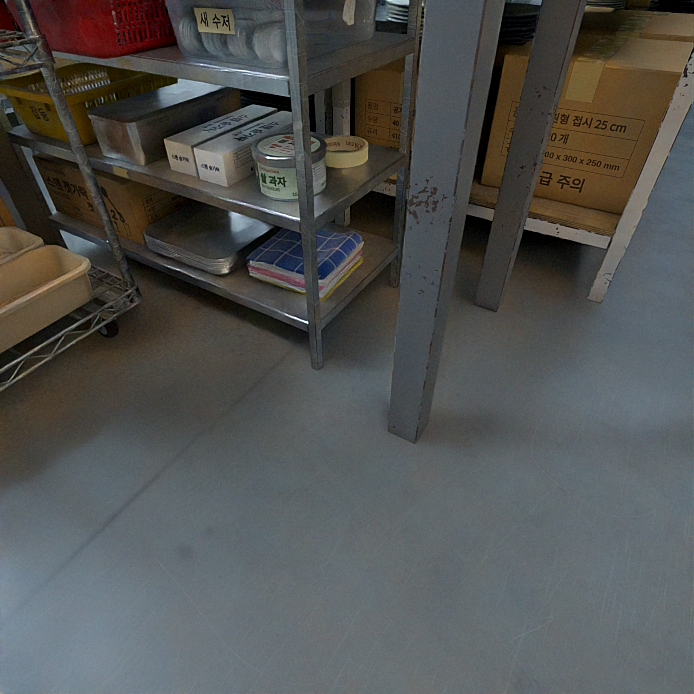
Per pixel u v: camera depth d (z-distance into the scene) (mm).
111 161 811
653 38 1022
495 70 998
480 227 1222
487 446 711
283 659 507
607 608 542
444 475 674
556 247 1143
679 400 776
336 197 697
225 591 559
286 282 819
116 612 543
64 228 1043
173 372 834
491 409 765
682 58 832
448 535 608
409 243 504
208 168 725
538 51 662
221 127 787
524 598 551
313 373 830
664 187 1395
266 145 679
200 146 720
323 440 722
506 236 847
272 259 820
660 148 768
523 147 746
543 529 613
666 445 709
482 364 843
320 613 541
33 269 779
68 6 565
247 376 825
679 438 719
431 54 384
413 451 705
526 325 923
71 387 809
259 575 573
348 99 1032
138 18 610
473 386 803
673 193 1364
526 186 778
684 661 502
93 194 698
